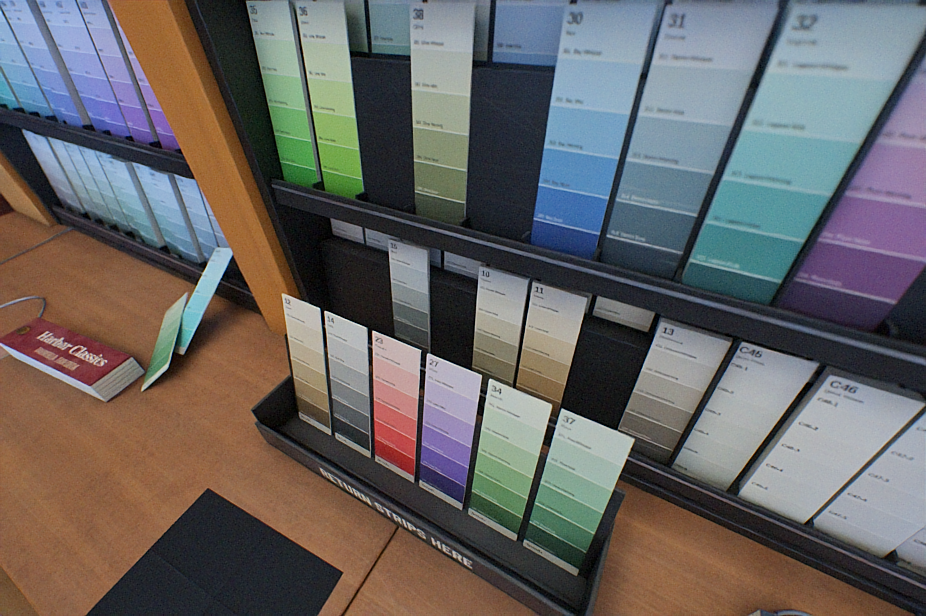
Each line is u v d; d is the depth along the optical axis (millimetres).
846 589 331
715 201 229
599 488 289
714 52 205
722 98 213
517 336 395
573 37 232
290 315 392
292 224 440
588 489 294
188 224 609
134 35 336
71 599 338
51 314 625
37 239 805
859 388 264
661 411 352
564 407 417
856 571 322
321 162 377
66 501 401
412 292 439
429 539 350
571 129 256
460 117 289
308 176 391
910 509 288
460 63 270
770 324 239
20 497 405
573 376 391
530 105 263
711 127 221
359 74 314
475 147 296
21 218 877
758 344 312
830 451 293
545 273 298
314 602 332
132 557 361
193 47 320
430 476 384
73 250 769
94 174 692
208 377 520
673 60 215
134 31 333
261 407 418
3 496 407
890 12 166
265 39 337
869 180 200
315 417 446
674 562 349
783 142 202
